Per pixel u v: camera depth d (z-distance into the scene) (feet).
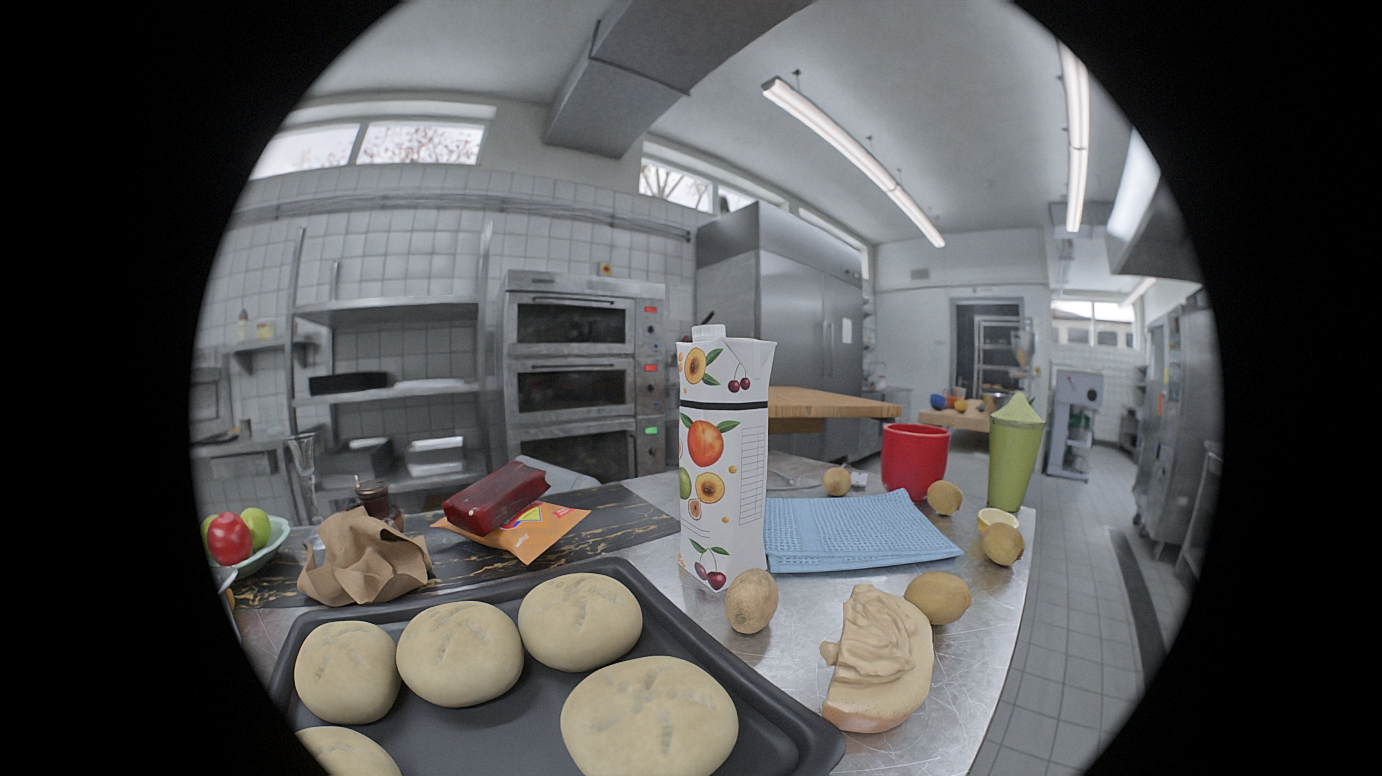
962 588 0.649
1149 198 1.715
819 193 10.573
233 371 2.381
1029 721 1.742
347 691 0.275
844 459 10.874
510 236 5.913
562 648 0.568
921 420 5.076
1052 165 4.951
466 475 4.448
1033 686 2.166
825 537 1.215
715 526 0.947
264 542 0.563
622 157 7.057
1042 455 9.809
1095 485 7.670
